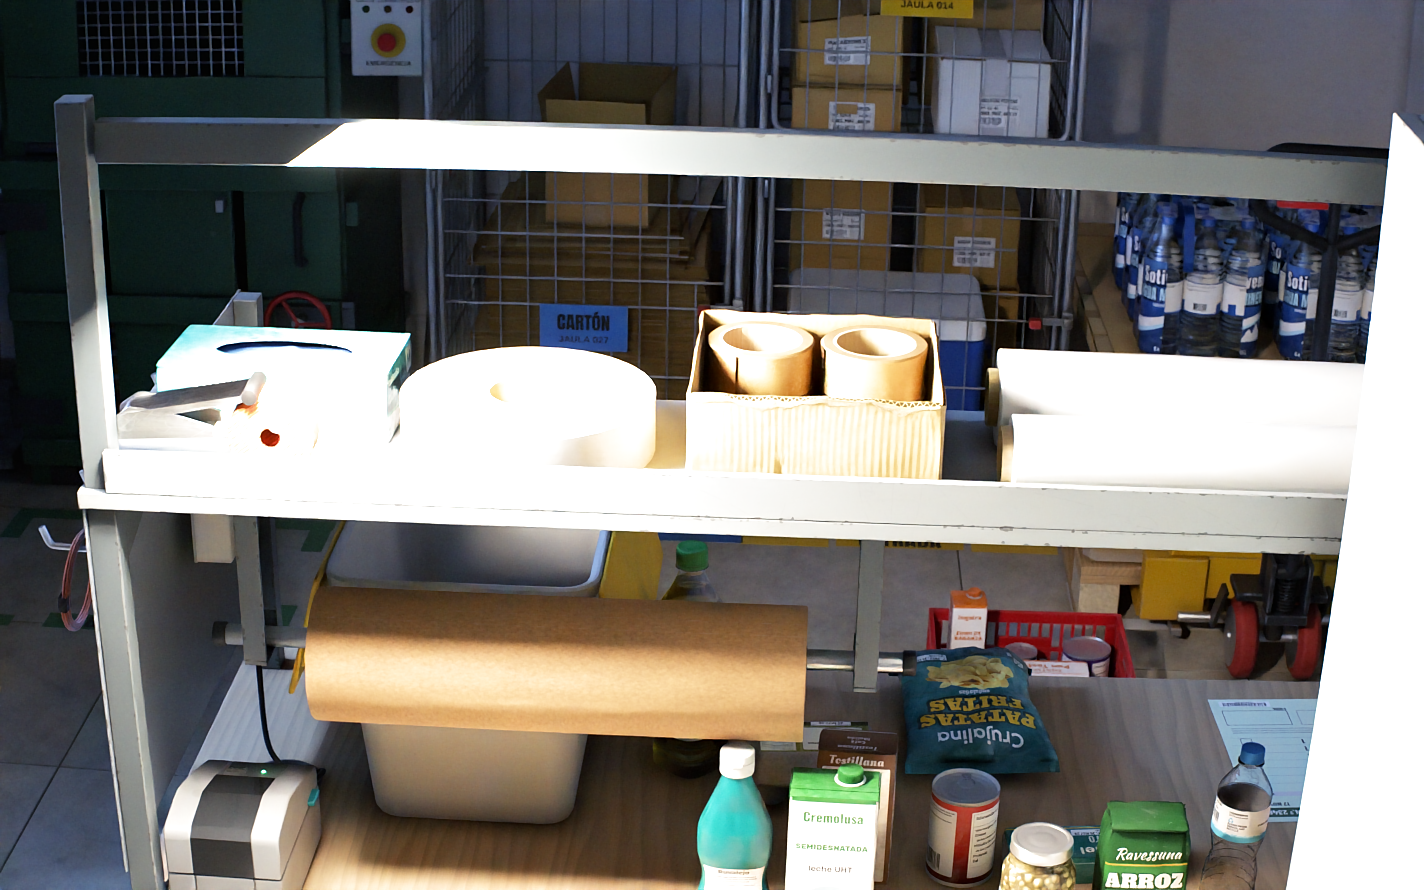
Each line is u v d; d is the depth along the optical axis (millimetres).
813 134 2003
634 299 5309
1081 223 5876
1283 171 1991
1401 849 1760
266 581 2866
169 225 5311
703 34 5794
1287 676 4833
